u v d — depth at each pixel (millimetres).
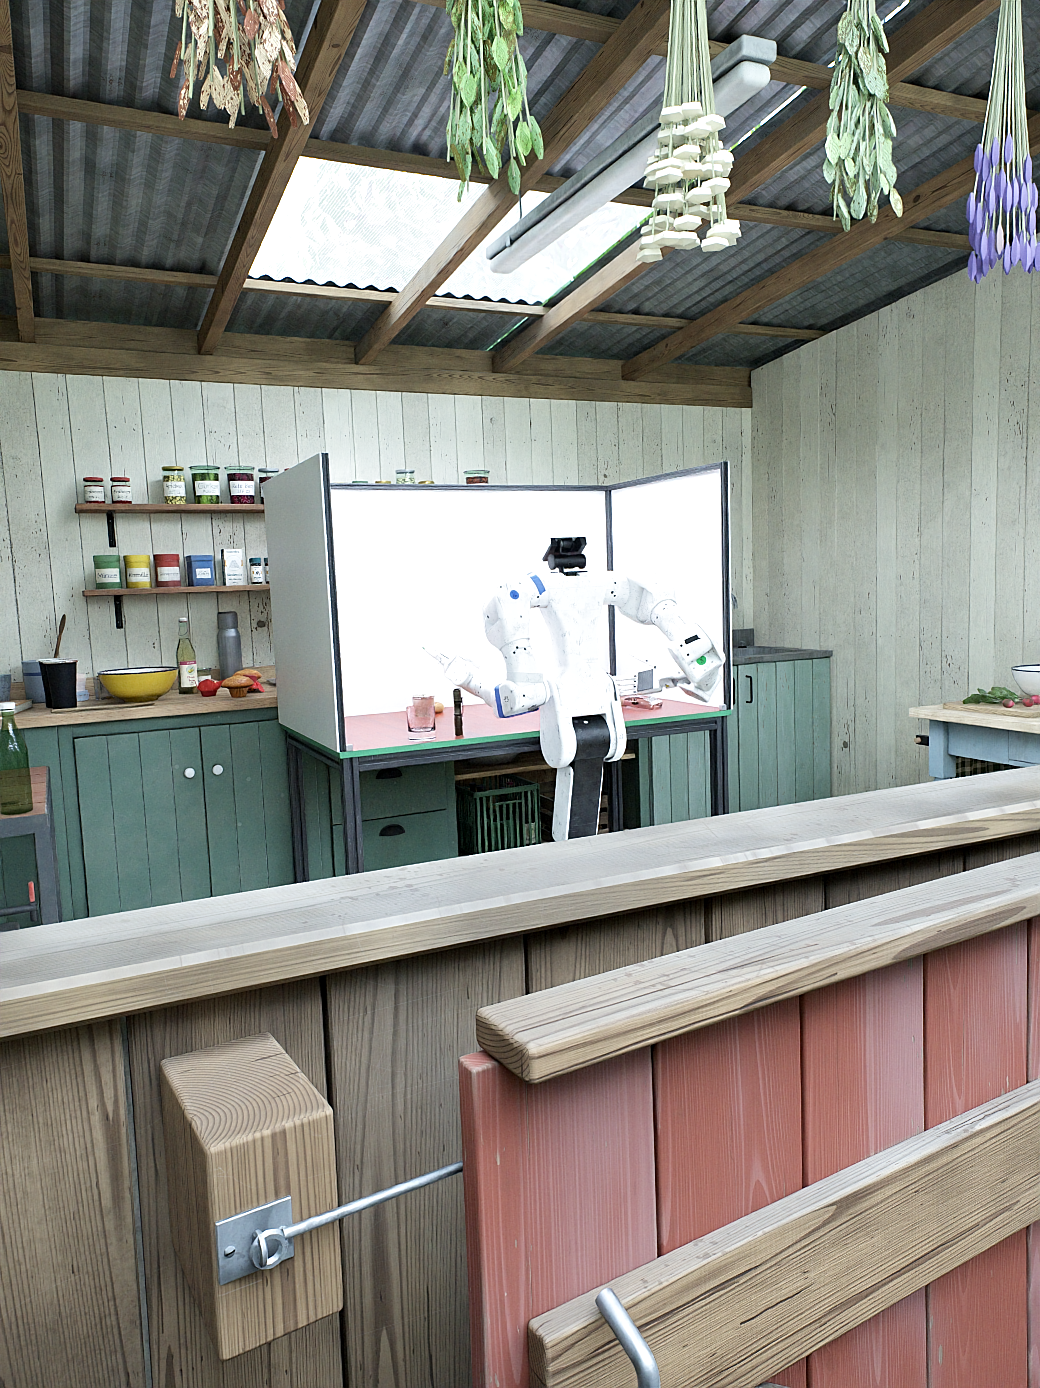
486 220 2933
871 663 4438
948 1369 786
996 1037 789
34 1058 599
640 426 4784
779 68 2433
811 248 3654
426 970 700
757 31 2362
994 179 1067
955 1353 789
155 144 2641
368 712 3645
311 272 7684
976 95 2727
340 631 3575
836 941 644
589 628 2966
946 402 3969
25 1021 566
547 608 2956
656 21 2092
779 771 4584
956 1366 791
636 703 3484
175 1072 605
